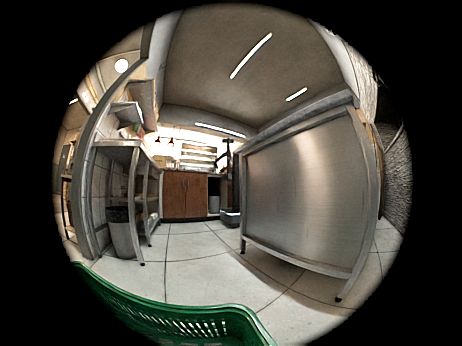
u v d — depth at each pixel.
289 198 0.490
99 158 0.368
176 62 0.846
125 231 0.416
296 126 0.417
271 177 0.609
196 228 1.386
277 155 0.572
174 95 1.671
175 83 1.341
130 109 0.469
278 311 0.168
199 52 0.755
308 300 0.167
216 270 0.528
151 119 1.049
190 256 0.667
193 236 1.089
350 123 0.196
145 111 0.858
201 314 0.082
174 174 1.572
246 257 0.694
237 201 1.527
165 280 0.337
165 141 3.762
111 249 0.340
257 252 0.760
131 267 0.307
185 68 1.040
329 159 0.311
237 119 2.855
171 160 1.866
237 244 0.939
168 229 1.194
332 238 0.258
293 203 0.466
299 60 0.717
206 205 1.799
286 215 0.494
